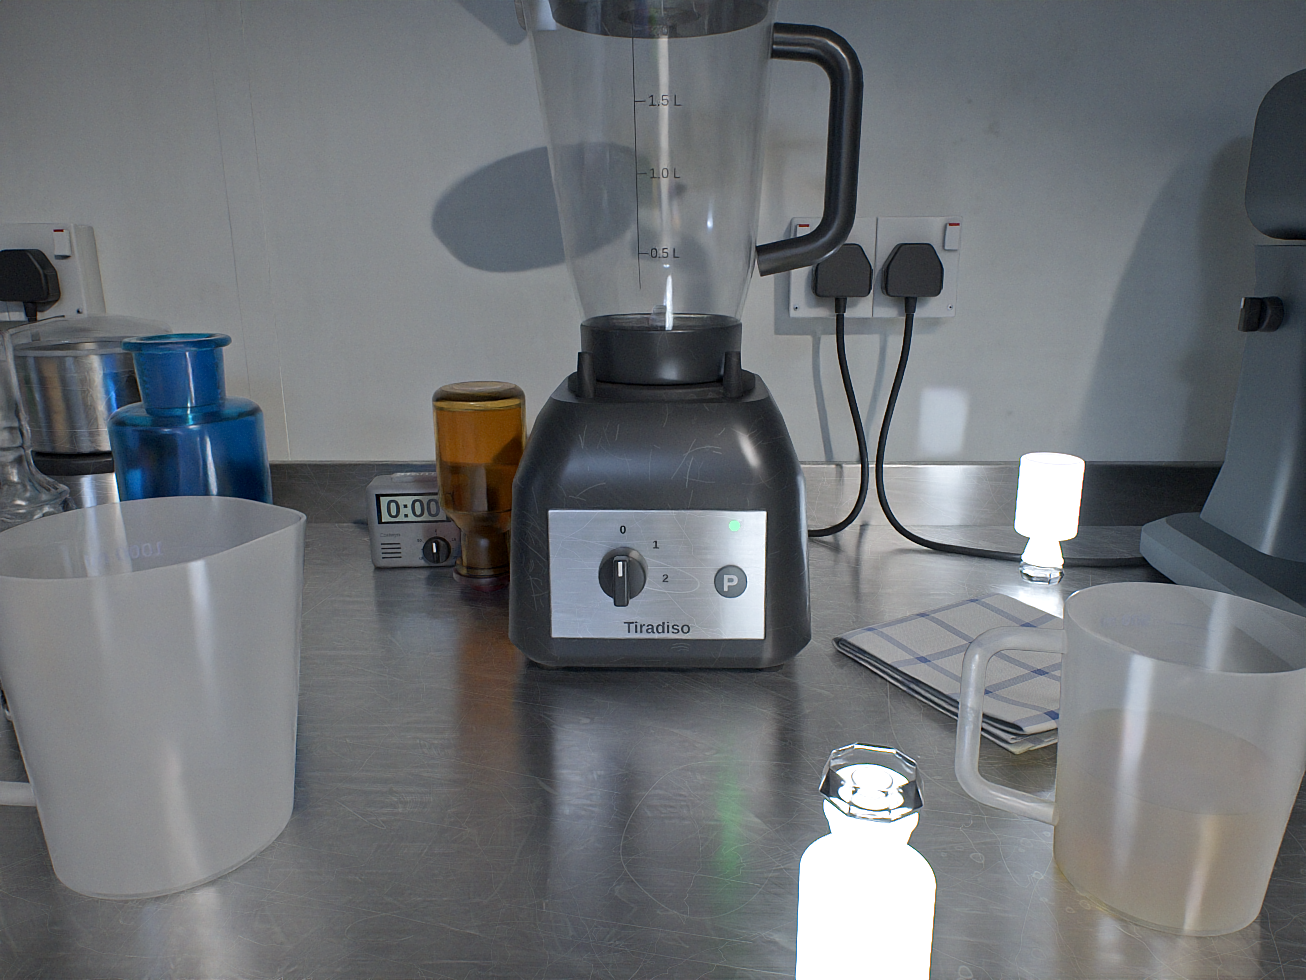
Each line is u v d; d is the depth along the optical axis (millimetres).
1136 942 368
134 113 839
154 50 825
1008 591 728
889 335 866
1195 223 832
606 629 573
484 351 882
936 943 368
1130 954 362
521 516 572
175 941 372
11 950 368
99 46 826
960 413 882
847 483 886
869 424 887
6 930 379
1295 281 666
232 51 822
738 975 353
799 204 839
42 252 835
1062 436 884
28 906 392
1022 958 360
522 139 833
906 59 806
